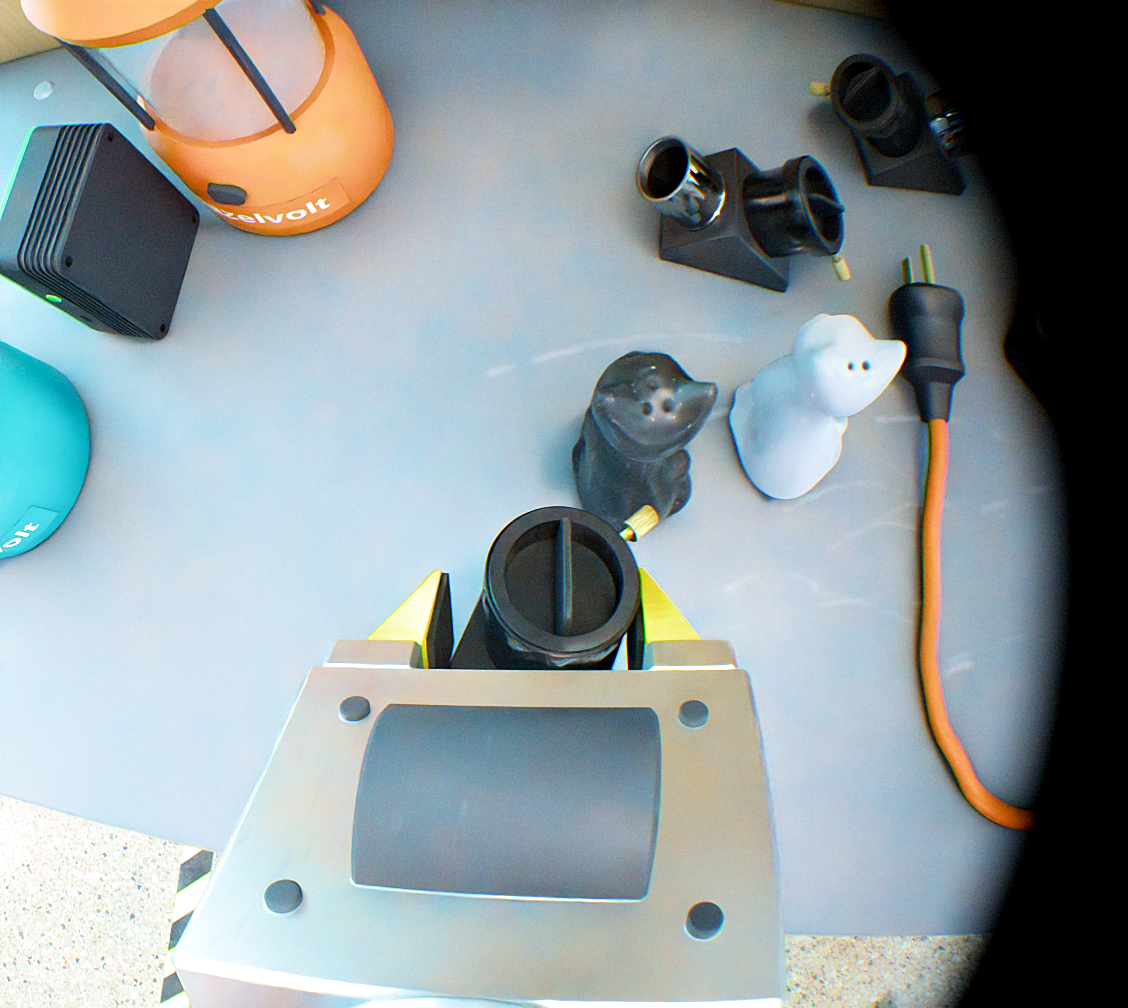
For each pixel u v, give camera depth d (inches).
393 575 13.12
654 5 11.13
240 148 12.04
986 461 7.93
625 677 5.58
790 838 9.37
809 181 8.65
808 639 9.64
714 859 3.94
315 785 5.71
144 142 16.31
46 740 15.92
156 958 48.74
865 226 9.20
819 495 9.71
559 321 12.09
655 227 11.28
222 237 15.20
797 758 9.51
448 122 13.19
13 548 15.98
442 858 4.52
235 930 4.79
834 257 8.74
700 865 3.95
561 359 12.04
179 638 14.82
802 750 9.48
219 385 14.94
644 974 3.52
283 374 14.37
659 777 4.04
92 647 15.64
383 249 13.66
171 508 15.15
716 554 10.57
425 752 4.81
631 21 11.40
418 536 12.98
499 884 4.36
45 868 53.23
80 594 15.88
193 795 14.37
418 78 13.51
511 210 12.57
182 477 15.11
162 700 14.85
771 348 10.22
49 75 17.87
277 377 14.42
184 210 14.86
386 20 13.89
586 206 11.90
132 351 15.89
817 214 8.72
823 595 9.57
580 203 11.96
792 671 9.73
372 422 13.52
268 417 14.43
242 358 14.77
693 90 10.84
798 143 9.81
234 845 5.43
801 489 9.32
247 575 14.33
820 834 9.09
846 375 6.56
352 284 13.89
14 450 13.98
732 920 3.53
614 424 7.85
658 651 5.96
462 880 4.48
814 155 9.66
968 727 7.81
